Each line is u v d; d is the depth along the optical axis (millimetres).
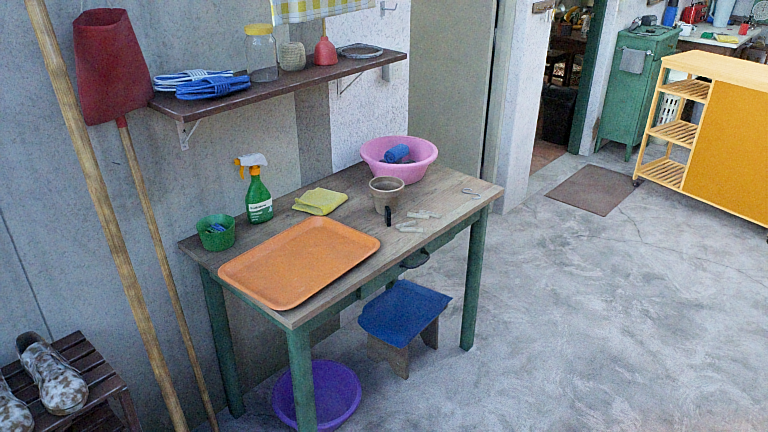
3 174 1211
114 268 1494
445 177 1997
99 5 1241
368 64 1650
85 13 1211
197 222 1579
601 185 3591
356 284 1456
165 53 1396
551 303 2549
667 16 4150
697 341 2330
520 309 2511
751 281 2699
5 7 1109
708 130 3078
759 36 5049
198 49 1460
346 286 1436
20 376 1326
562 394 2080
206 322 1810
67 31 1210
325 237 1636
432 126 3249
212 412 1754
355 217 1745
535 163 3895
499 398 2063
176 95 1286
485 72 2878
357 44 1808
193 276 1705
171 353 1744
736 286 2664
